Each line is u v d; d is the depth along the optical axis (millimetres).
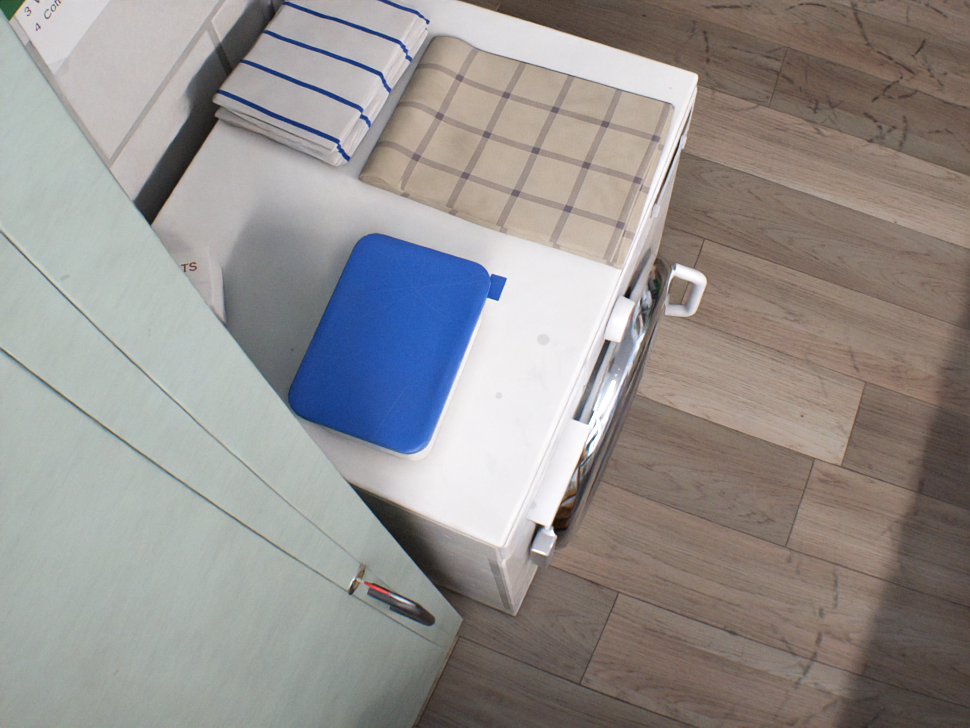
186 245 1111
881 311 1888
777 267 1957
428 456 970
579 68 1199
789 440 1773
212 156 1170
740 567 1660
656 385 1852
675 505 1730
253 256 1098
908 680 1518
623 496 1747
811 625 1592
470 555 1079
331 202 1127
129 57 1083
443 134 1155
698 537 1696
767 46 2237
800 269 1950
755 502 1719
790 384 1829
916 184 2027
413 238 1097
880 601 1599
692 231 2012
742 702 1534
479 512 938
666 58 2238
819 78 2183
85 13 982
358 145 1164
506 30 1236
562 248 1077
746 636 1595
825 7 2286
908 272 1926
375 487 957
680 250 1992
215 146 1177
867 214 2002
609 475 1769
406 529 1111
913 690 1508
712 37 2260
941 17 2252
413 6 1219
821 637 1579
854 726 1488
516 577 1266
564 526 1231
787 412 1801
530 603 1659
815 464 1745
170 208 1137
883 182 2036
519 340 1028
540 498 1020
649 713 1541
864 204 2013
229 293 1077
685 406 1826
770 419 1798
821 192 2036
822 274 1940
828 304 1906
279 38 1208
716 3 2311
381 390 915
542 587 1672
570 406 1028
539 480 996
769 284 1939
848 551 1654
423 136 1148
